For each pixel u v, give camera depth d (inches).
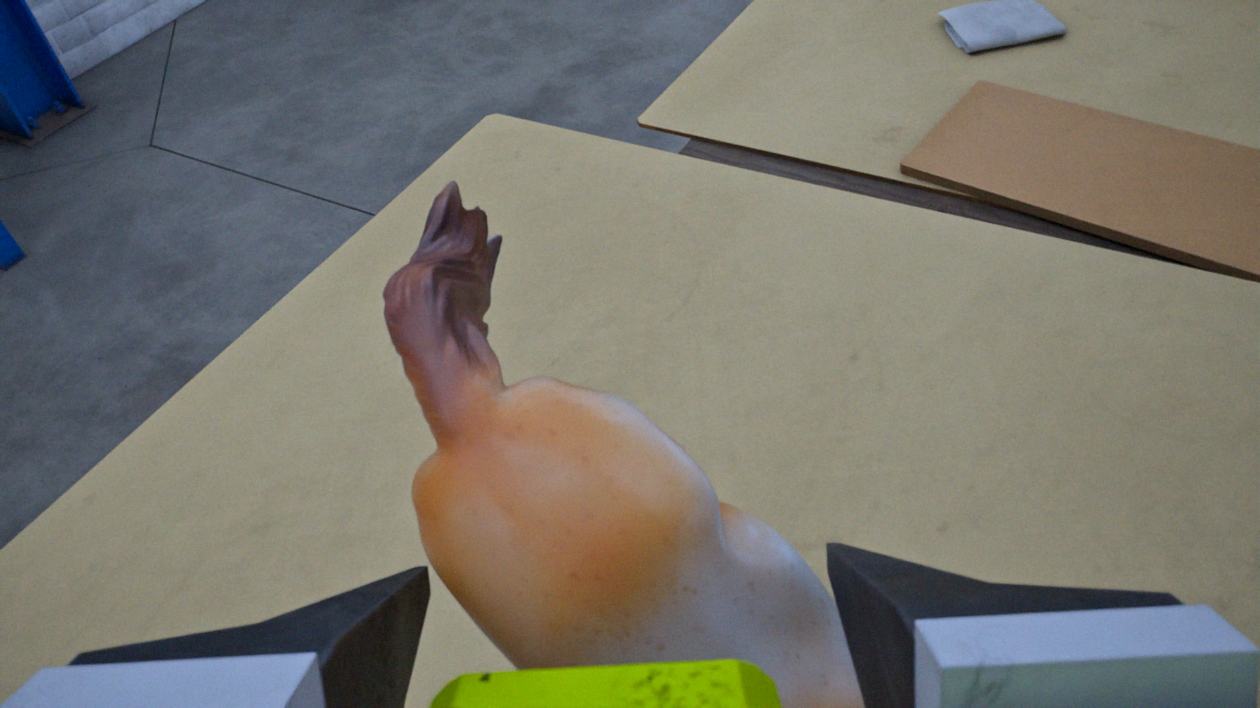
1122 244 36.96
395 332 7.42
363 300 27.09
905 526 19.84
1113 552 18.87
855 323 24.18
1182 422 20.88
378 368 25.04
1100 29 47.91
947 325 23.76
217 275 86.05
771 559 6.89
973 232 26.12
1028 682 4.49
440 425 6.90
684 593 6.36
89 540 22.09
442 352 7.13
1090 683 4.48
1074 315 23.50
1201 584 18.19
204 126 105.78
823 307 24.72
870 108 45.26
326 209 91.50
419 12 120.18
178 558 21.43
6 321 84.83
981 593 5.43
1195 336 22.57
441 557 6.82
